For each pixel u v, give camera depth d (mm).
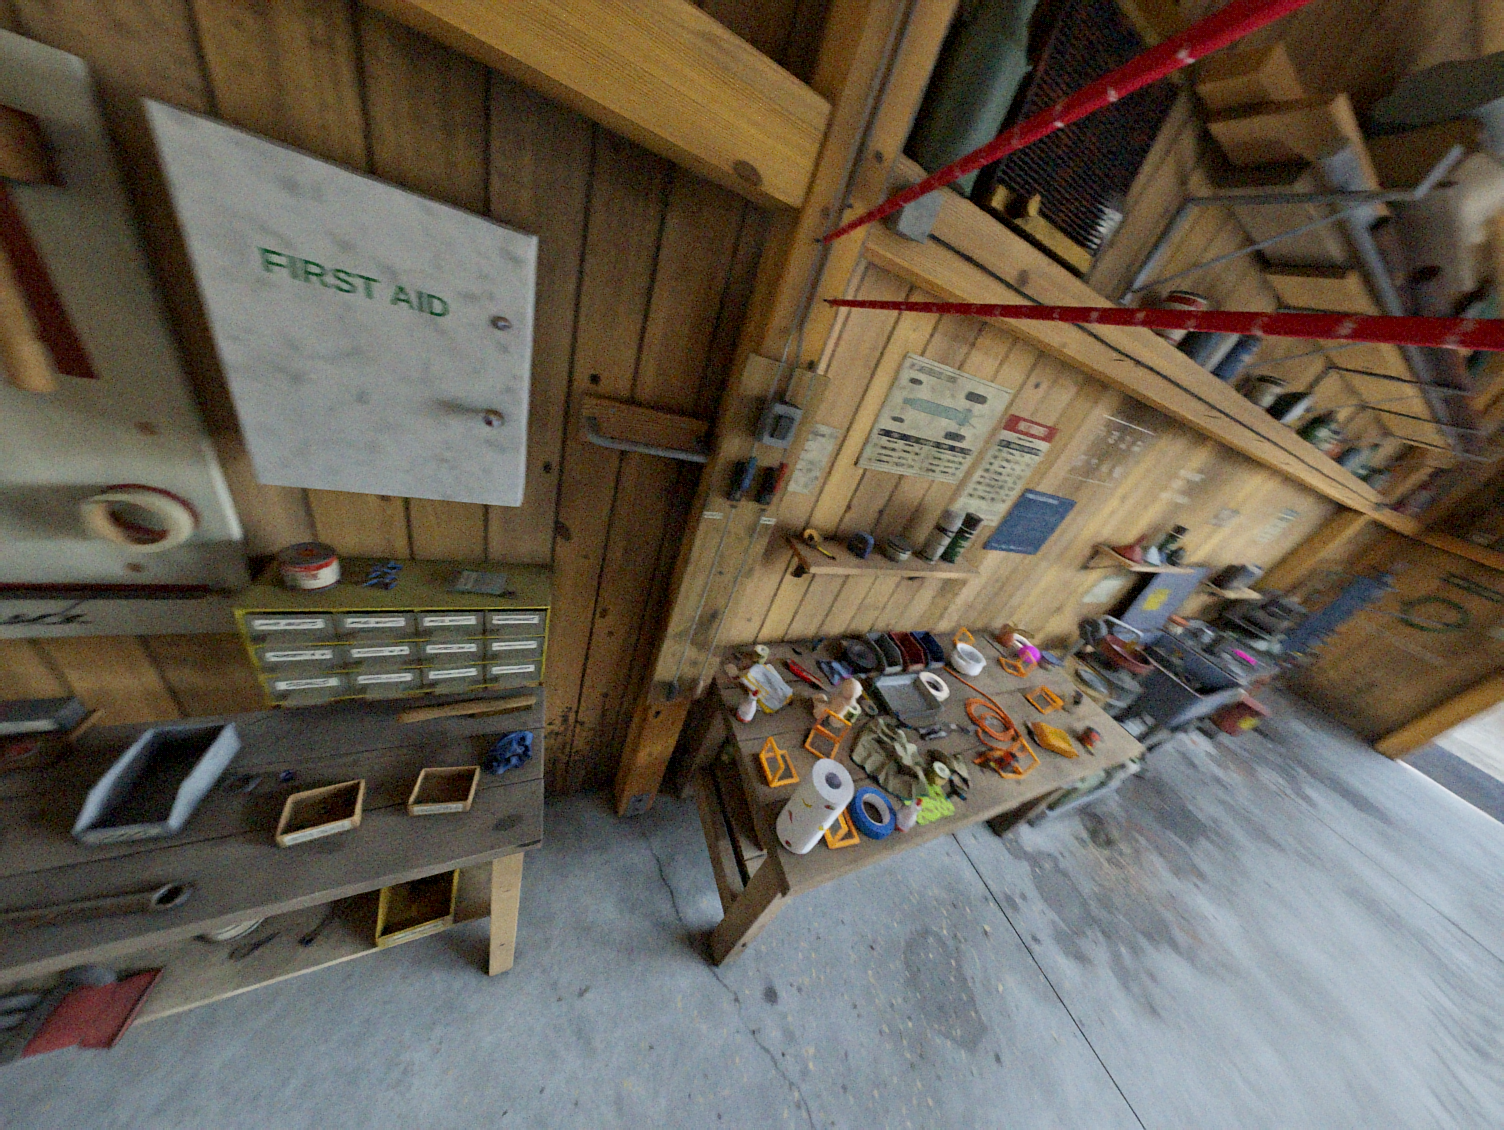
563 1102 1121
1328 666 5097
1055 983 1732
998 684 1892
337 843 750
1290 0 146
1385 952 2401
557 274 755
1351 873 2864
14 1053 789
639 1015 1293
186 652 895
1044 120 249
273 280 538
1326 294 1369
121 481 675
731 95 603
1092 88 218
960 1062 1438
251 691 997
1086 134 865
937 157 736
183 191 475
